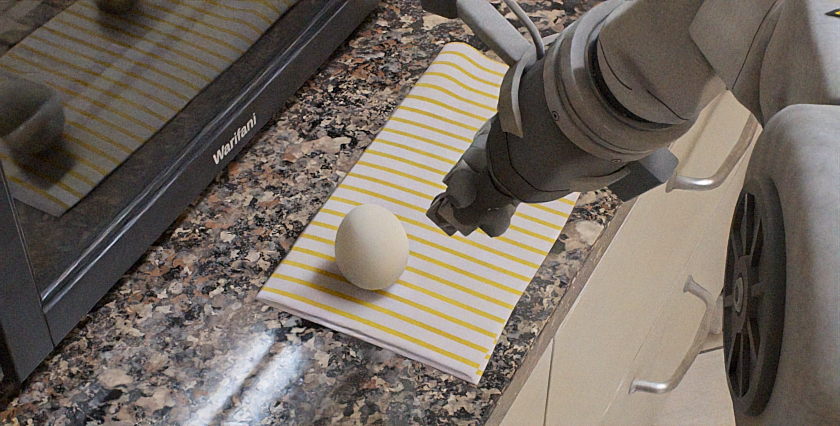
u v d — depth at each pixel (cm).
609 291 111.2
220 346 75.6
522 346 75.7
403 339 75.7
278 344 75.7
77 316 73.6
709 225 149.3
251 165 86.2
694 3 43.0
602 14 51.4
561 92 51.2
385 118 89.4
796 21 29.1
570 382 109.7
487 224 58.1
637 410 148.5
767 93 30.0
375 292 78.2
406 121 88.9
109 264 74.7
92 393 73.3
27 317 69.3
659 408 164.4
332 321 76.6
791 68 29.3
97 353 75.2
